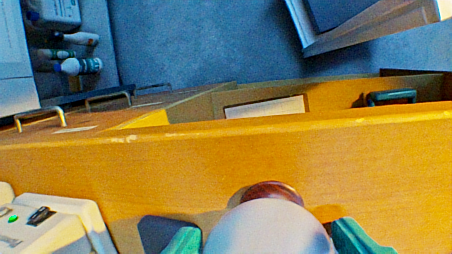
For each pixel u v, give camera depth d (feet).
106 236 0.704
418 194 0.500
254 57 3.480
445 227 0.507
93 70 3.261
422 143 0.467
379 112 0.514
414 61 2.990
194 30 3.535
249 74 3.565
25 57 1.867
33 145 0.732
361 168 0.514
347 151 0.511
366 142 0.496
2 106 1.641
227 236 0.346
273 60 3.438
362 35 0.924
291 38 3.296
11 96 1.727
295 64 3.389
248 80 3.593
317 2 2.376
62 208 0.651
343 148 0.511
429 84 1.604
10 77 1.718
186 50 3.648
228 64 3.585
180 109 1.357
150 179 0.640
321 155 0.525
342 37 1.272
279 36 3.322
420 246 0.536
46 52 2.926
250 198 0.567
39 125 1.497
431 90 1.612
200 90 2.297
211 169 0.590
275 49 3.387
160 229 0.637
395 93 1.530
